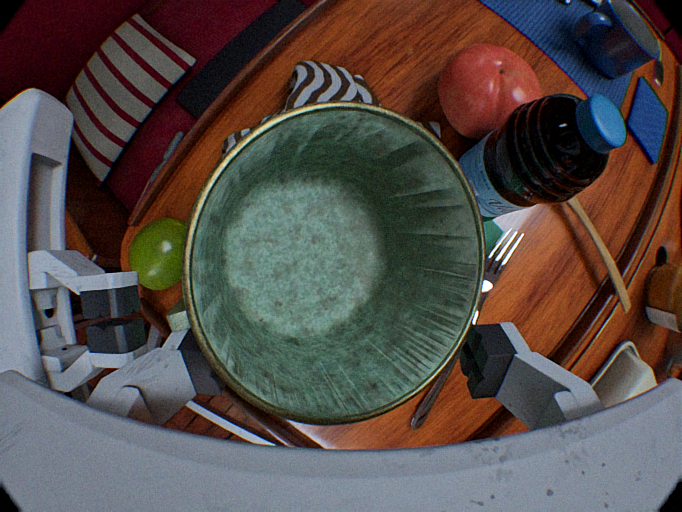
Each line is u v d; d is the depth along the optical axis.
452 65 0.191
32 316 0.079
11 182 0.071
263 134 0.062
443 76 0.201
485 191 0.185
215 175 0.059
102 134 0.488
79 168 0.556
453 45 0.247
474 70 0.180
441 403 0.272
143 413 0.061
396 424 0.277
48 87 0.470
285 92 0.262
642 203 0.239
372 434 0.279
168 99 0.555
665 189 0.233
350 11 0.251
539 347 0.261
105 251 0.451
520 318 0.261
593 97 0.089
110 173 0.592
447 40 0.247
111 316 0.085
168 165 0.260
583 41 0.202
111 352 0.085
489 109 0.188
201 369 0.081
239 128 0.268
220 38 0.540
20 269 0.075
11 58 0.273
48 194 0.098
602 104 0.088
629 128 0.231
